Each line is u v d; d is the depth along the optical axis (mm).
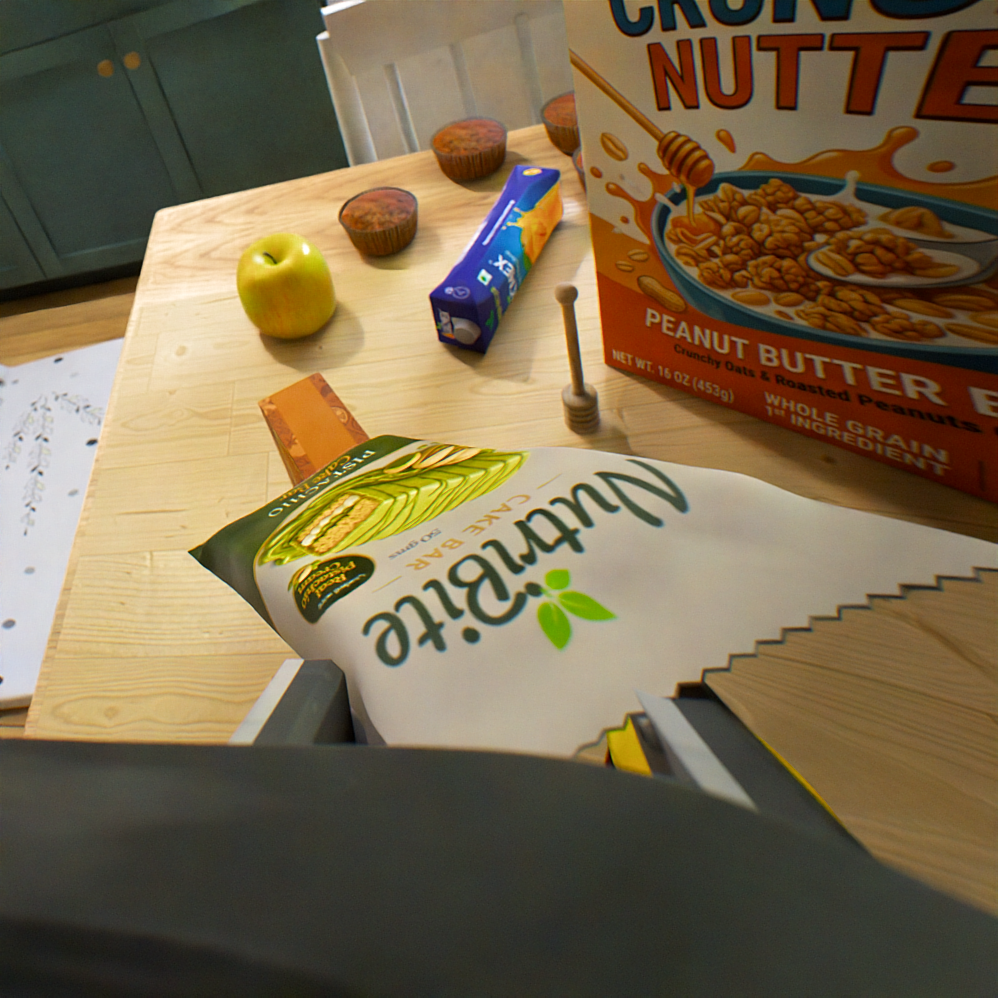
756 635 101
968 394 374
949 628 372
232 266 759
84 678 479
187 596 500
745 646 100
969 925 55
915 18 305
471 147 710
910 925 54
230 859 56
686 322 449
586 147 437
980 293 347
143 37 1688
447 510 158
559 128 693
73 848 60
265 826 59
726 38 347
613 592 115
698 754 86
